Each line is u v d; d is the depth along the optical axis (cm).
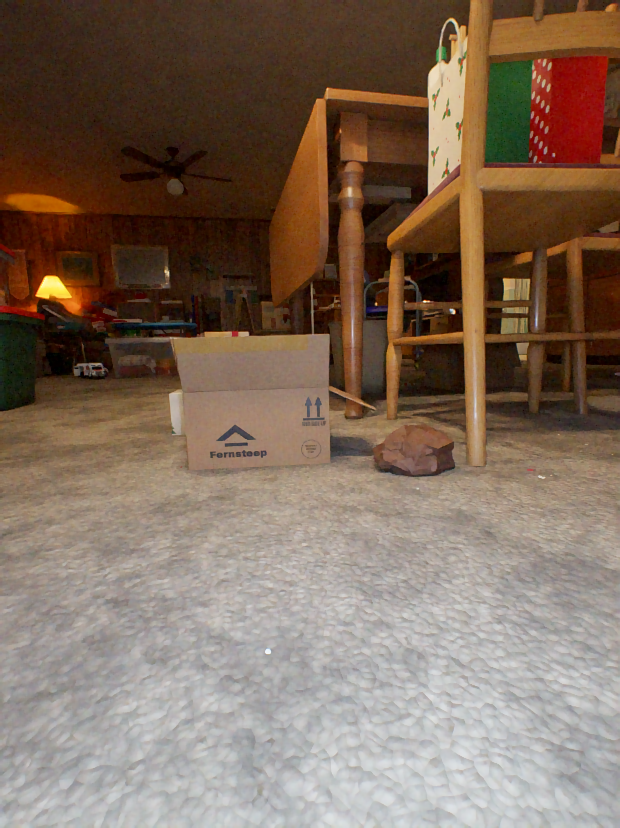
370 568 34.7
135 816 16.6
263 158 484.5
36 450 83.5
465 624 27.3
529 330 106.8
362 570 34.4
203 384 63.7
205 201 615.7
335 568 34.9
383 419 107.3
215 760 18.8
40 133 416.3
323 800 16.9
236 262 710.3
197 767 18.5
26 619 29.3
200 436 65.3
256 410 65.3
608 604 29.0
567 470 60.0
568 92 74.6
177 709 21.5
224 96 365.3
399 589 31.6
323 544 39.3
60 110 378.7
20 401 160.9
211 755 19.0
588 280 329.2
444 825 15.9
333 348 174.6
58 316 440.6
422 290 632.9
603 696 21.4
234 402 64.9
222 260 705.2
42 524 46.1
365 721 20.4
